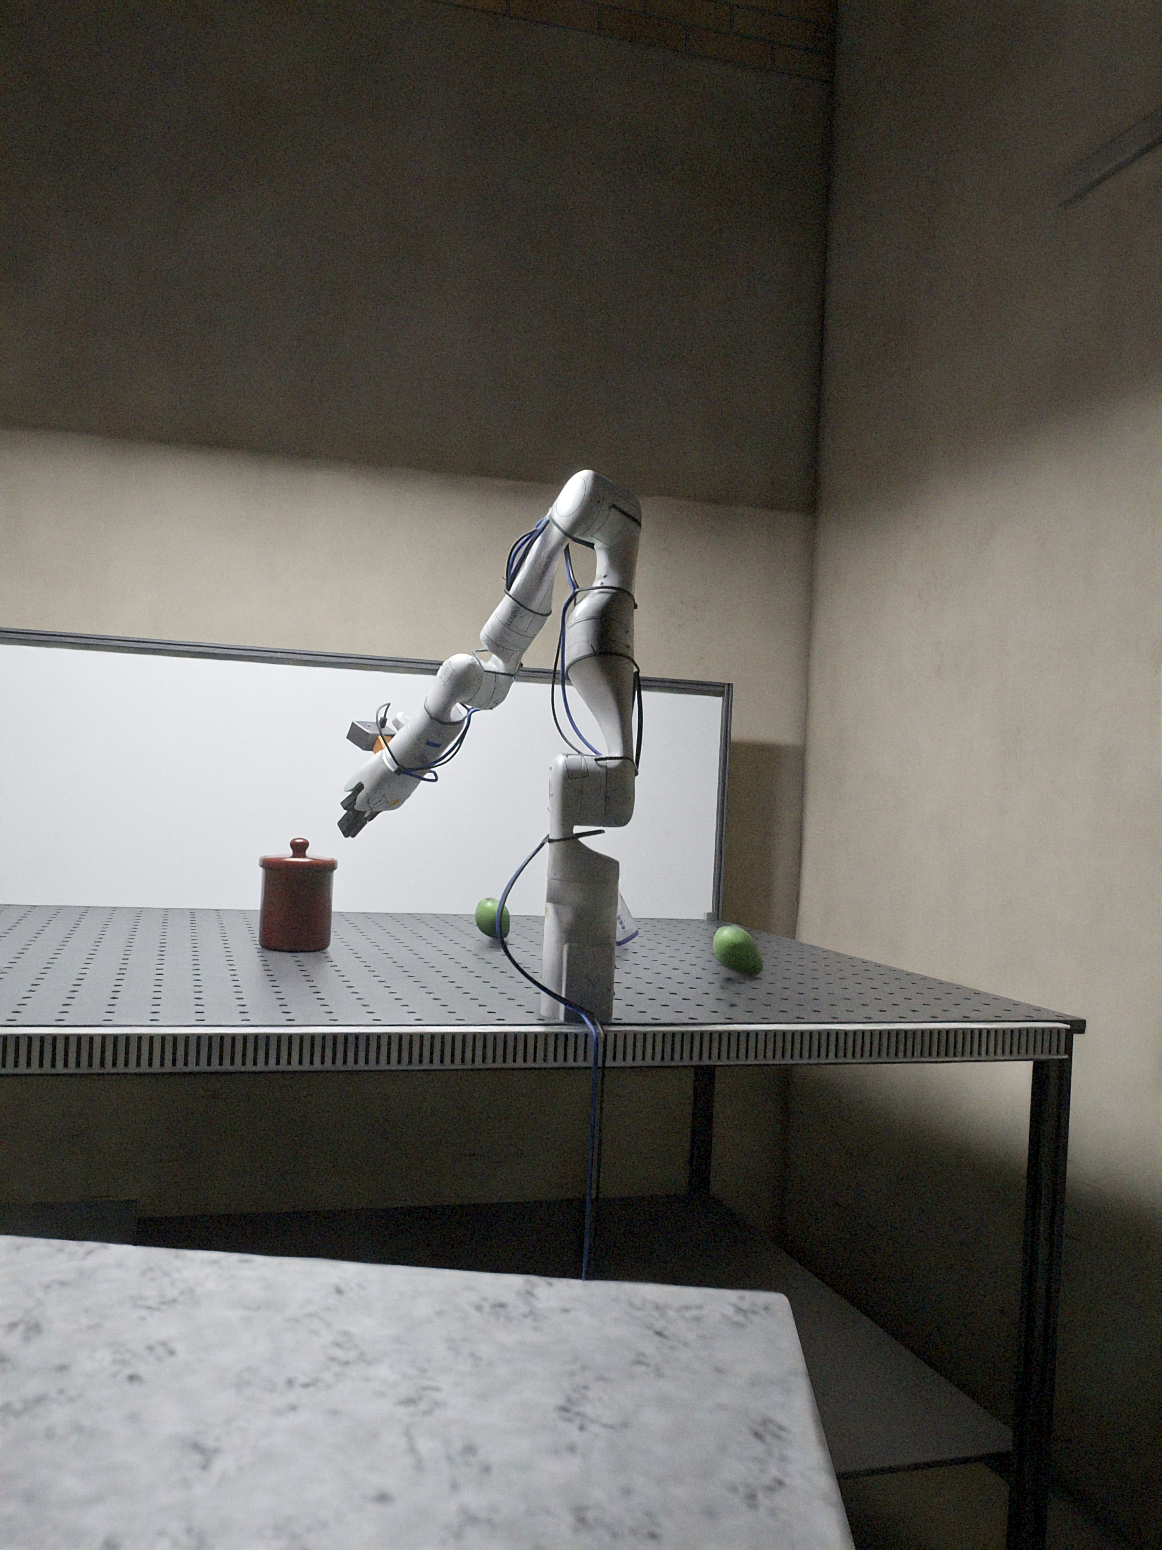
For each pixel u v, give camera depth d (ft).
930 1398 6.536
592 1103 5.034
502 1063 5.054
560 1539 1.681
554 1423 1.995
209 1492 1.748
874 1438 6.092
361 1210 9.024
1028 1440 5.910
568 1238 8.668
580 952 5.271
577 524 5.817
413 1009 5.352
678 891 9.921
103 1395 2.005
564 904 5.298
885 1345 7.166
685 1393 2.118
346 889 9.189
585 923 5.280
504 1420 1.996
